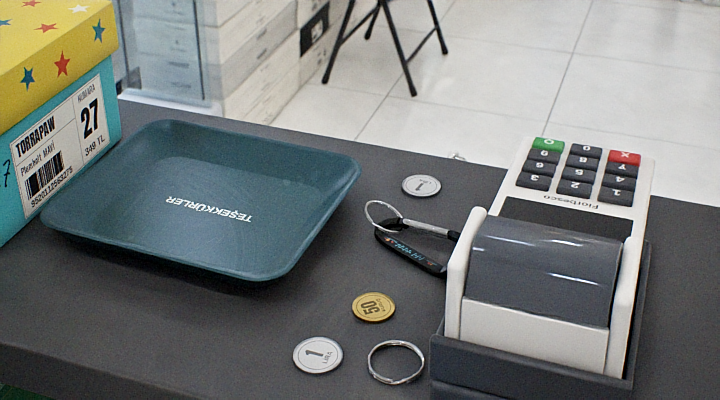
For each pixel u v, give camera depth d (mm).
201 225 567
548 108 3295
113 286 524
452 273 409
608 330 395
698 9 4082
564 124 3193
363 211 587
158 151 639
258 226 566
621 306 386
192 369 467
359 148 655
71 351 479
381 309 503
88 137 625
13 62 540
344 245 556
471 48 3740
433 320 498
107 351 479
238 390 454
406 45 3771
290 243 550
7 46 559
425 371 465
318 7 3478
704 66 3582
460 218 580
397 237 563
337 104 3331
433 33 3874
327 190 598
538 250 407
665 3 4145
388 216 582
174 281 528
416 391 453
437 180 614
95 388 476
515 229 422
